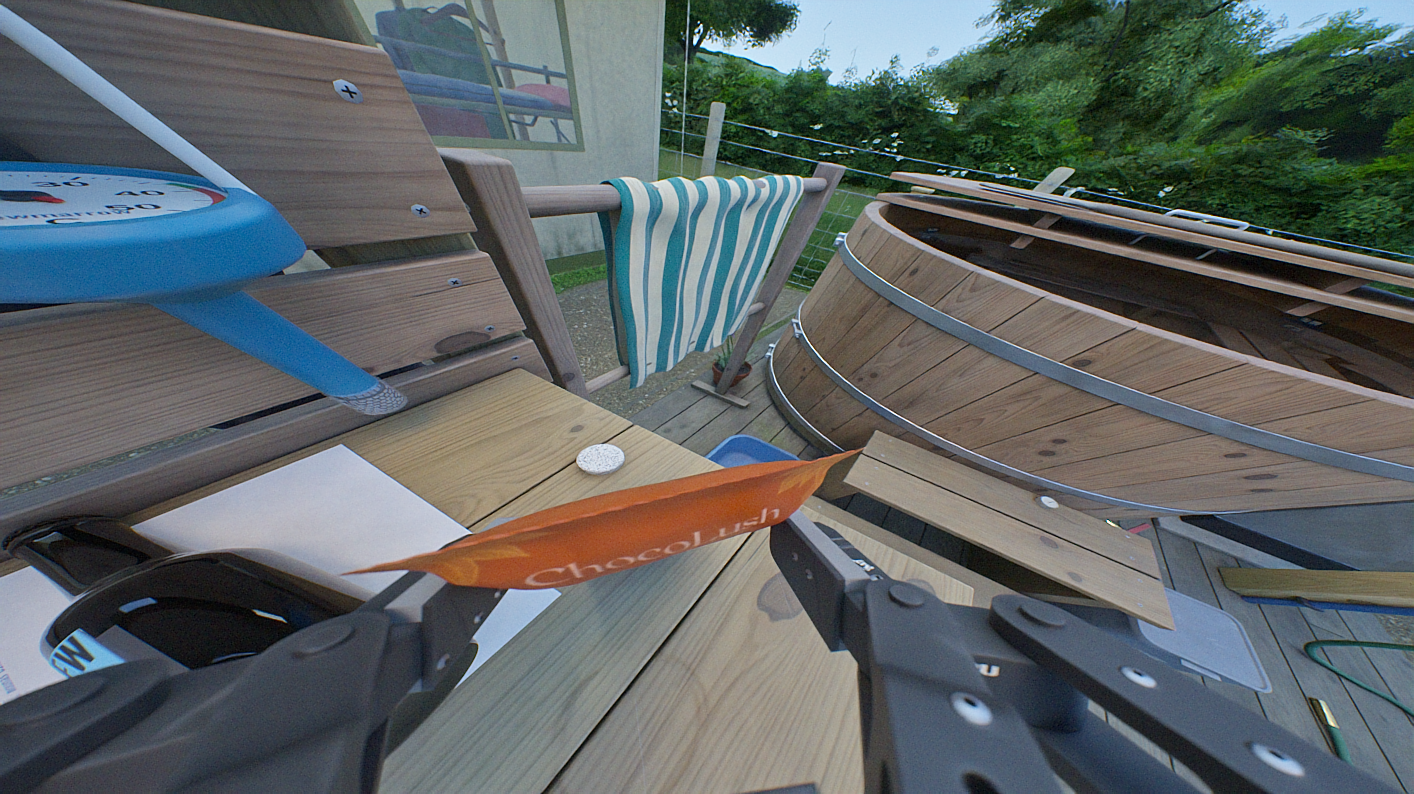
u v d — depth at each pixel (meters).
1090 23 5.380
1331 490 0.562
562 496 0.219
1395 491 0.538
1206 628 0.737
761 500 0.068
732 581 0.194
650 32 1.474
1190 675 0.856
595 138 1.645
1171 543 1.172
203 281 0.090
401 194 0.162
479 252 0.214
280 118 0.122
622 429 0.271
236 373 0.169
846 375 0.951
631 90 1.599
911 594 0.054
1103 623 0.773
